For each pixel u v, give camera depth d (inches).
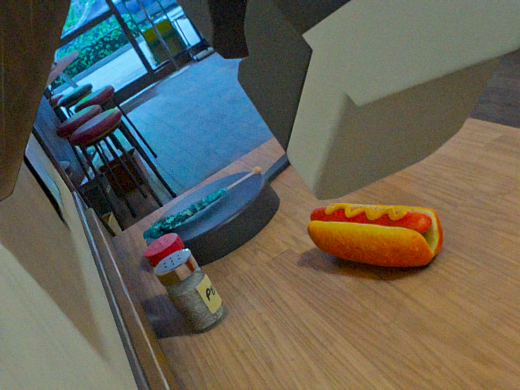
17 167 14.55
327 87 2.20
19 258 16.49
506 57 127.84
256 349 26.20
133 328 27.34
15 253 16.38
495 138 29.34
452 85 2.37
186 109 236.64
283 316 27.07
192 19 2.98
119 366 21.59
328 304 26.03
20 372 10.91
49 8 13.69
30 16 13.69
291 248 31.38
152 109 268.49
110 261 35.03
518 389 17.60
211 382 26.00
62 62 188.19
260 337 26.73
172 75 306.18
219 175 45.14
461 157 29.65
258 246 33.39
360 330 23.63
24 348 12.02
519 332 19.26
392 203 29.70
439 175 29.43
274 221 34.75
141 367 24.18
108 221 147.91
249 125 181.05
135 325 27.47
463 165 28.98
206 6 2.79
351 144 2.41
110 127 149.63
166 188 163.29
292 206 35.07
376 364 21.72
